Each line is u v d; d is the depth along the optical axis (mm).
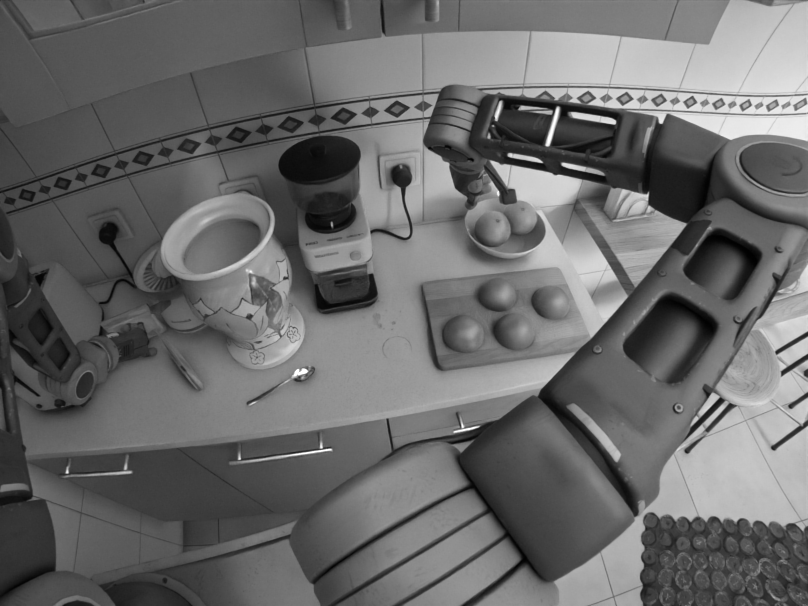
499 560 178
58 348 481
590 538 171
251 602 324
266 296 636
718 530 1268
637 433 185
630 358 222
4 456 218
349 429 799
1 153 617
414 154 833
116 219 804
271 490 1070
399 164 856
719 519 1295
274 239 664
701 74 741
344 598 177
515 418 208
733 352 191
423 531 181
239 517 1432
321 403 735
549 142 374
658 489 186
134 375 780
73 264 877
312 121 743
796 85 781
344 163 626
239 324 641
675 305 228
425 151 840
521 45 677
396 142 812
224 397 747
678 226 942
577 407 201
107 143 673
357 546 181
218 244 725
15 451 234
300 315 834
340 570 180
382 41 643
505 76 726
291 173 620
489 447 209
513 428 206
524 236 937
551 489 187
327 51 641
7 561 183
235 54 335
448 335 764
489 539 186
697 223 240
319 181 606
